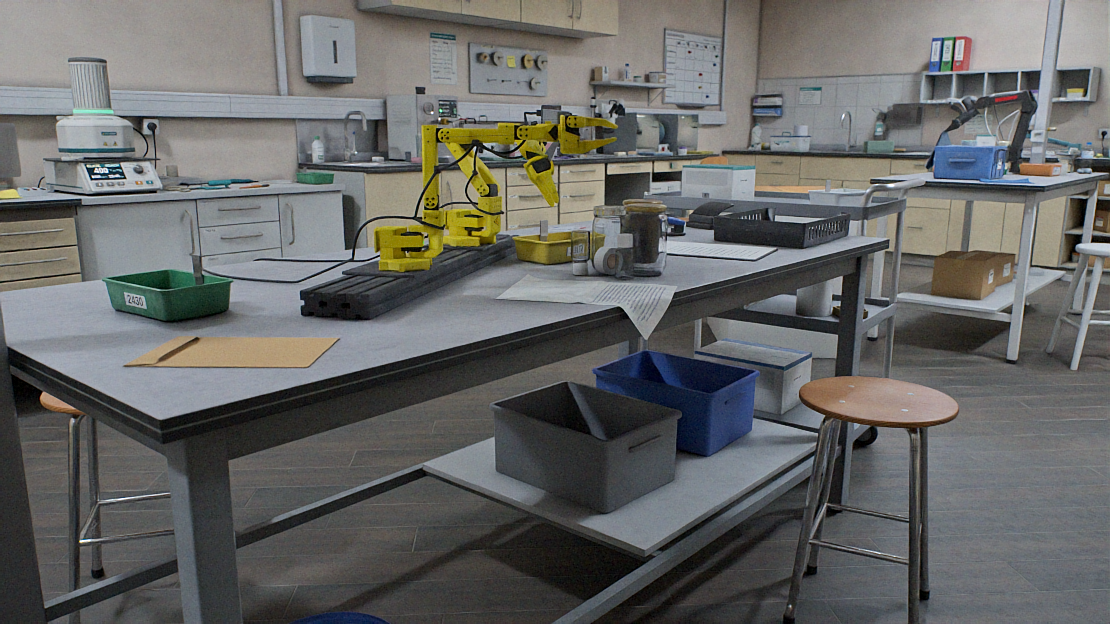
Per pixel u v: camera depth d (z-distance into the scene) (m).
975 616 1.968
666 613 1.975
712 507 1.996
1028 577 2.141
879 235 4.415
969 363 4.107
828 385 1.965
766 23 8.162
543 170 1.716
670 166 6.340
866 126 7.697
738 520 2.015
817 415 2.885
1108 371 3.982
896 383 1.981
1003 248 6.587
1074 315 5.188
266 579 2.115
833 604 2.015
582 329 1.375
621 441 1.936
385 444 3.020
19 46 3.620
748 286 1.777
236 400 0.933
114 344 1.168
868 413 1.772
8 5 3.569
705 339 4.552
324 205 4.231
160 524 2.404
